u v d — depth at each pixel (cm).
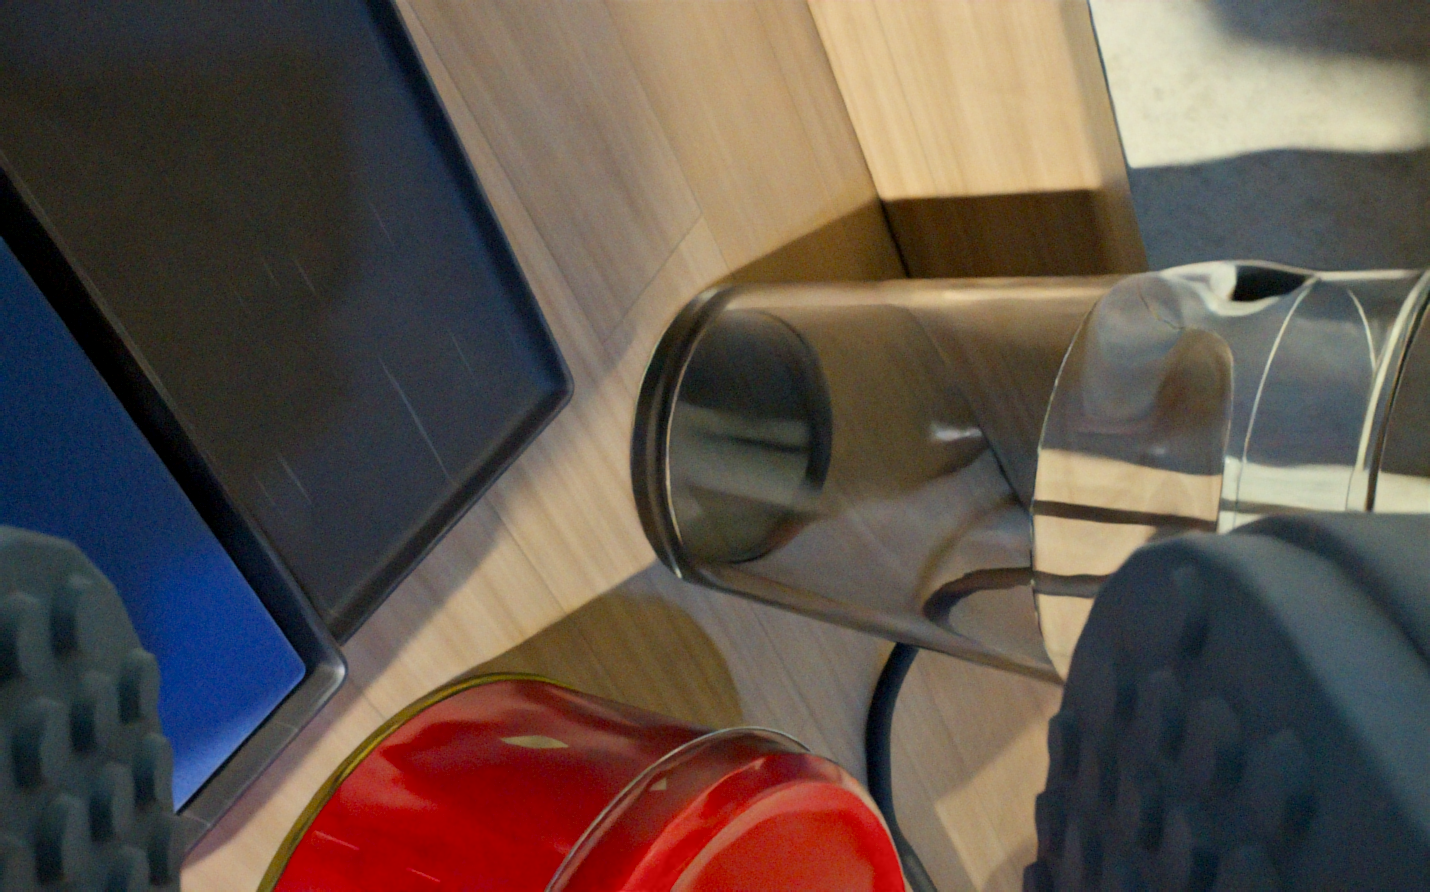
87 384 20.1
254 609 22.6
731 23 32.5
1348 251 34.4
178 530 21.4
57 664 5.2
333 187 24.2
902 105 35.2
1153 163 35.2
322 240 24.1
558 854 22.9
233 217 22.8
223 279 22.8
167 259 22.0
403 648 26.9
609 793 23.8
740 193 33.4
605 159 29.7
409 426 26.0
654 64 30.6
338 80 24.1
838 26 34.4
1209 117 33.6
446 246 26.2
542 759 25.0
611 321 30.4
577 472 30.1
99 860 5.7
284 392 23.9
